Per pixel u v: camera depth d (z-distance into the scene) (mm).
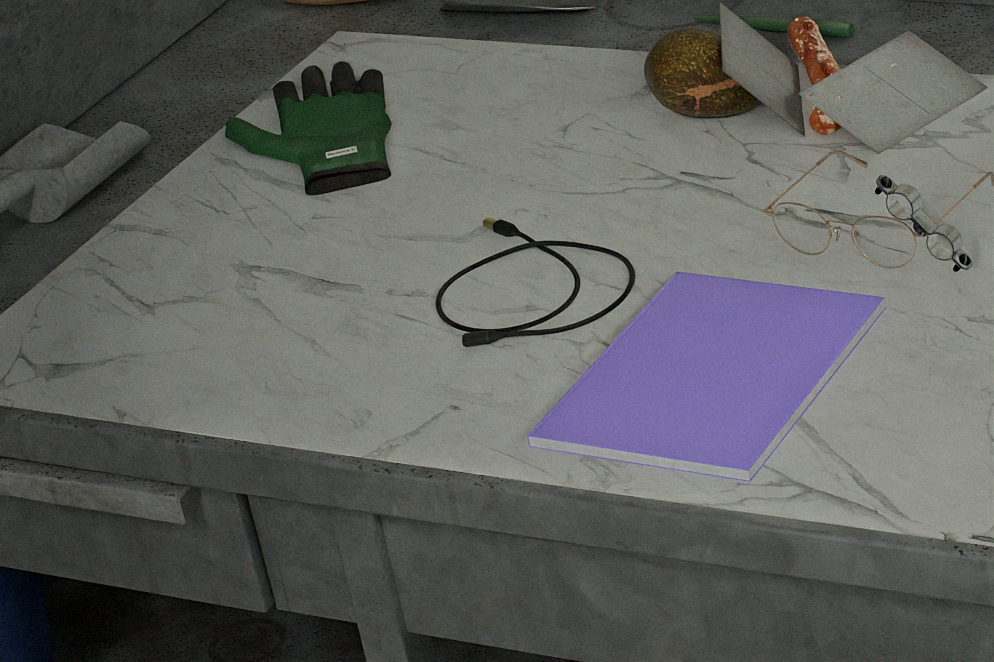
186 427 2013
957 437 1874
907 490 1826
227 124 2425
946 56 2395
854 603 1870
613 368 1989
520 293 2124
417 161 2346
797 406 1914
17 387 2096
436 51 2539
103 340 2143
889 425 1897
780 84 2342
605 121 2366
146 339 2136
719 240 2157
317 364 2069
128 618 3013
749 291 2061
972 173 2200
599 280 2126
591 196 2249
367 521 2006
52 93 2473
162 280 2217
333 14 2649
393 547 2022
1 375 2115
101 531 2129
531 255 2175
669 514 1842
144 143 2411
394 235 2234
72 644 2983
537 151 2333
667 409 1932
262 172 2366
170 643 2963
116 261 2256
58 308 2198
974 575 1763
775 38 2472
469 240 2210
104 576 2154
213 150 2417
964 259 2046
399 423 1981
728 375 1961
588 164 2300
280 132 2431
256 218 2291
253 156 2396
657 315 2047
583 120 2374
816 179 2225
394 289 2155
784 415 1906
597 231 2195
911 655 1872
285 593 2095
